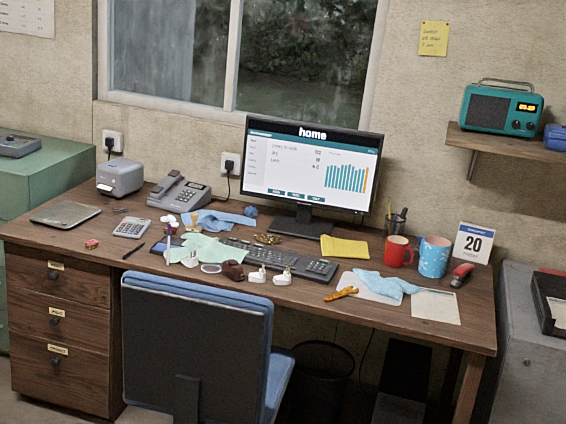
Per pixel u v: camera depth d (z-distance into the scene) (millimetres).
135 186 2696
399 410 2281
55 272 2282
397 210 2613
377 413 2312
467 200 2522
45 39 2793
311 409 2508
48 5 2732
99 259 2182
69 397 2472
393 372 2395
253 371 1758
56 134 2937
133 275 1756
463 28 2320
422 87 2427
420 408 2256
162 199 2626
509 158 2426
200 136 2744
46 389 2491
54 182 2637
